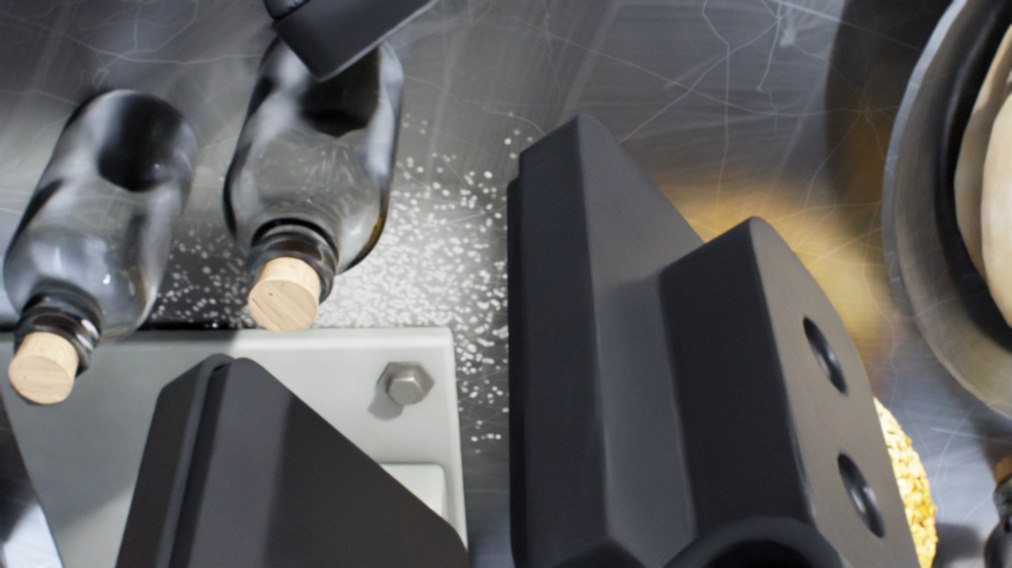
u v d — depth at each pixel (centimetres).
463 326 43.5
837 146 39.3
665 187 40.2
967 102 38.2
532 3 36.7
